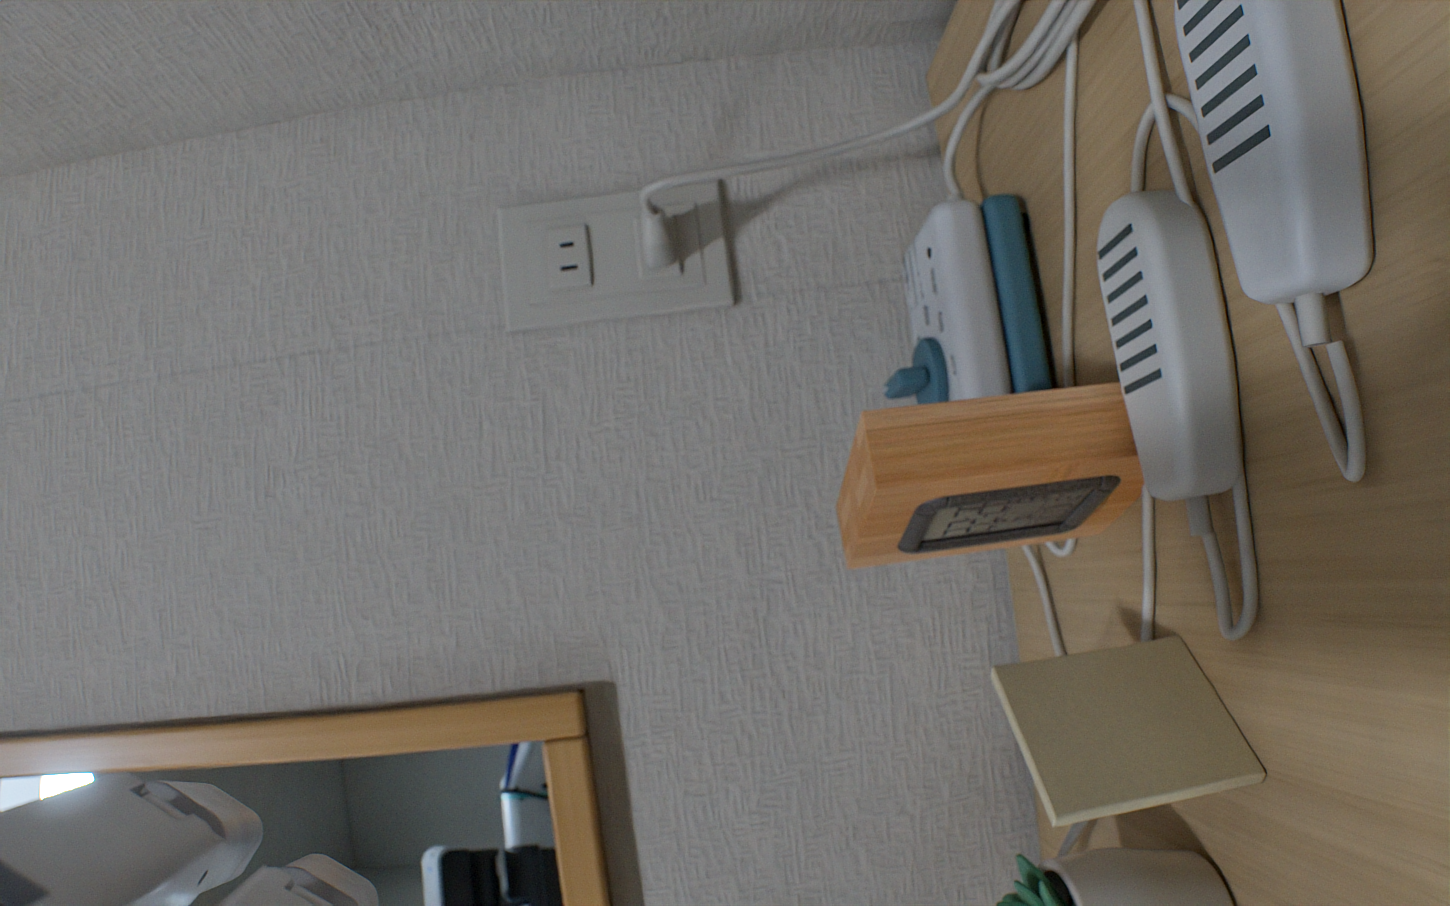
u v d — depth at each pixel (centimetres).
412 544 48.0
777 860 46.8
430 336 49.2
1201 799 28.7
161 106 46.2
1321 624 21.8
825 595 48.2
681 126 50.7
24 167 49.2
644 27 47.1
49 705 46.6
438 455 48.5
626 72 51.0
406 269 49.5
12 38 38.1
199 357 48.8
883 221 50.4
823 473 48.9
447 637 47.6
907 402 49.4
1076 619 38.7
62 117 45.1
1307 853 22.8
